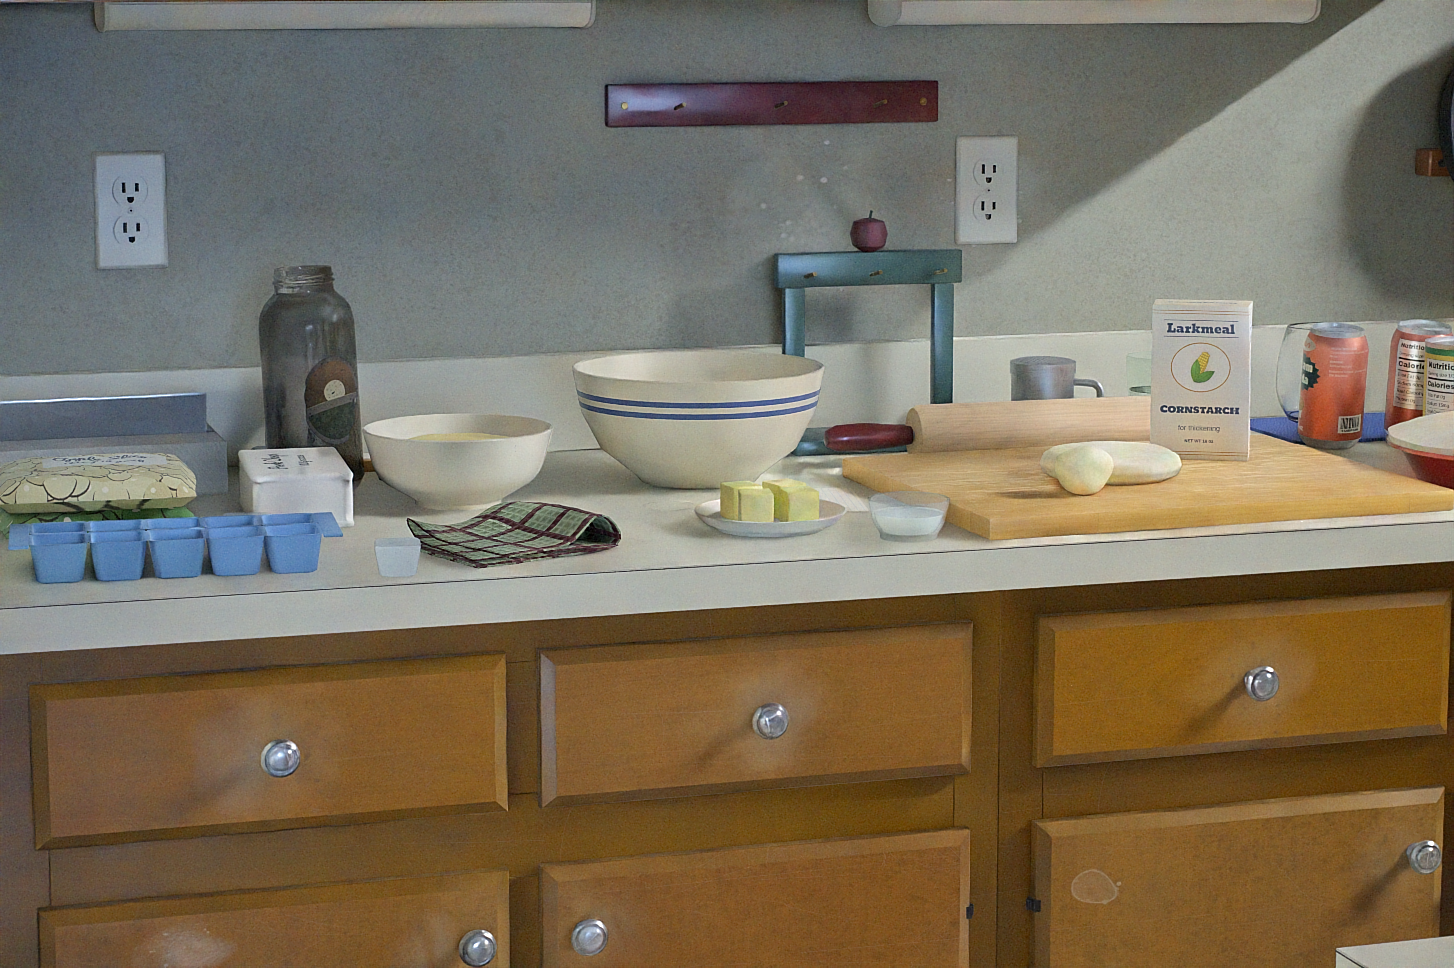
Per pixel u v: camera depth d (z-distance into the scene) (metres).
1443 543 2.759
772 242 3.215
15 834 2.456
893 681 2.639
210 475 2.897
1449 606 2.796
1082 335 3.311
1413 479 2.854
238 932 2.502
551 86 3.119
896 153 3.240
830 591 2.591
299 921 2.515
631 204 3.163
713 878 2.618
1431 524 2.752
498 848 2.578
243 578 2.499
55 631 2.403
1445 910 2.862
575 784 2.568
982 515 2.672
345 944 2.530
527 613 2.515
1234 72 3.341
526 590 2.512
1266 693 2.718
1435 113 3.420
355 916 2.529
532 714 2.568
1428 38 3.404
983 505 2.719
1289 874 2.783
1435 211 3.439
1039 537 2.675
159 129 3.010
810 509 2.694
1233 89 3.343
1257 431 3.281
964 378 3.278
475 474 2.773
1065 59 3.280
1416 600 2.782
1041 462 2.870
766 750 2.614
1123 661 2.701
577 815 2.594
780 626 2.622
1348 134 3.393
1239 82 3.344
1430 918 2.835
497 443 2.769
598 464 3.075
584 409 2.935
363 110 3.067
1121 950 2.744
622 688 2.567
